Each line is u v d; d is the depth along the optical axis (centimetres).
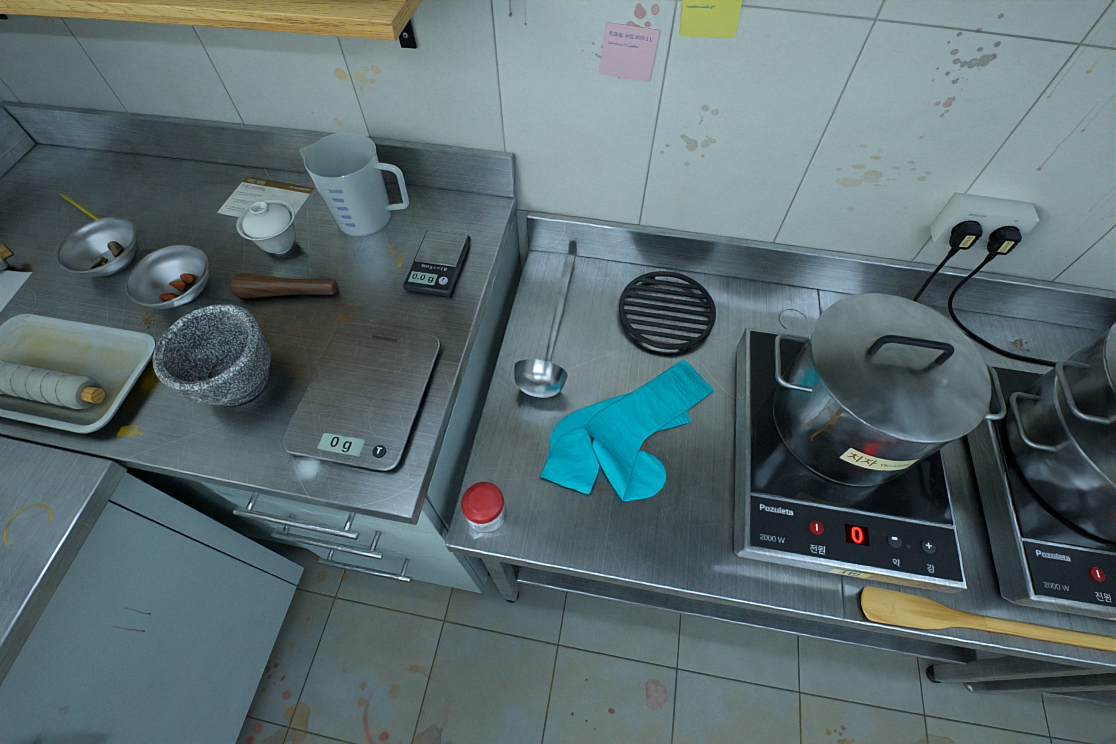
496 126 91.4
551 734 127.9
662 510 83.8
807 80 75.5
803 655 136.3
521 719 129.6
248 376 73.4
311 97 93.1
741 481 81.3
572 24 75.2
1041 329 101.3
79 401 75.9
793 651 136.8
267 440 76.2
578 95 84.0
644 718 129.5
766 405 85.6
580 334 101.2
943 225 87.4
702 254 104.5
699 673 134.6
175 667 96.3
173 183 104.9
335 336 83.3
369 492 72.2
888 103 76.0
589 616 141.6
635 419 91.3
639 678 134.0
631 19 73.2
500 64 82.0
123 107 102.3
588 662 136.0
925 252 96.5
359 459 72.7
